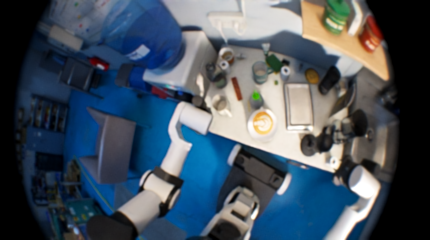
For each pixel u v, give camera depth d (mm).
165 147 1805
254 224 1303
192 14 671
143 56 540
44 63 2051
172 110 1843
